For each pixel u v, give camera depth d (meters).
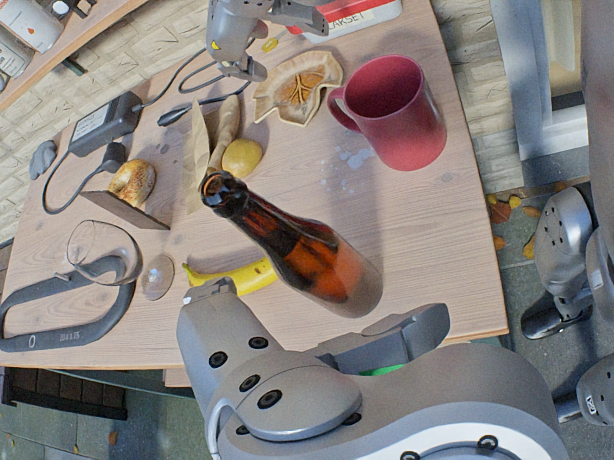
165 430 1.521
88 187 0.780
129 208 0.558
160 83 0.801
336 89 0.452
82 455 1.673
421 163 0.457
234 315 0.199
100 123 0.768
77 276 0.681
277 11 0.395
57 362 0.634
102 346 0.594
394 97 0.477
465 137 0.456
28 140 1.029
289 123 0.559
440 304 0.231
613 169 0.227
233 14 0.365
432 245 0.428
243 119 0.636
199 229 0.588
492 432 0.092
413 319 0.216
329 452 0.105
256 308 0.495
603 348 0.982
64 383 1.411
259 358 0.159
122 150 0.739
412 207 0.454
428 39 0.534
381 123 0.399
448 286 0.404
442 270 0.413
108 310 0.616
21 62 0.668
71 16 0.663
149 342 0.552
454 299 0.396
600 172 0.280
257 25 0.496
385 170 0.487
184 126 0.701
